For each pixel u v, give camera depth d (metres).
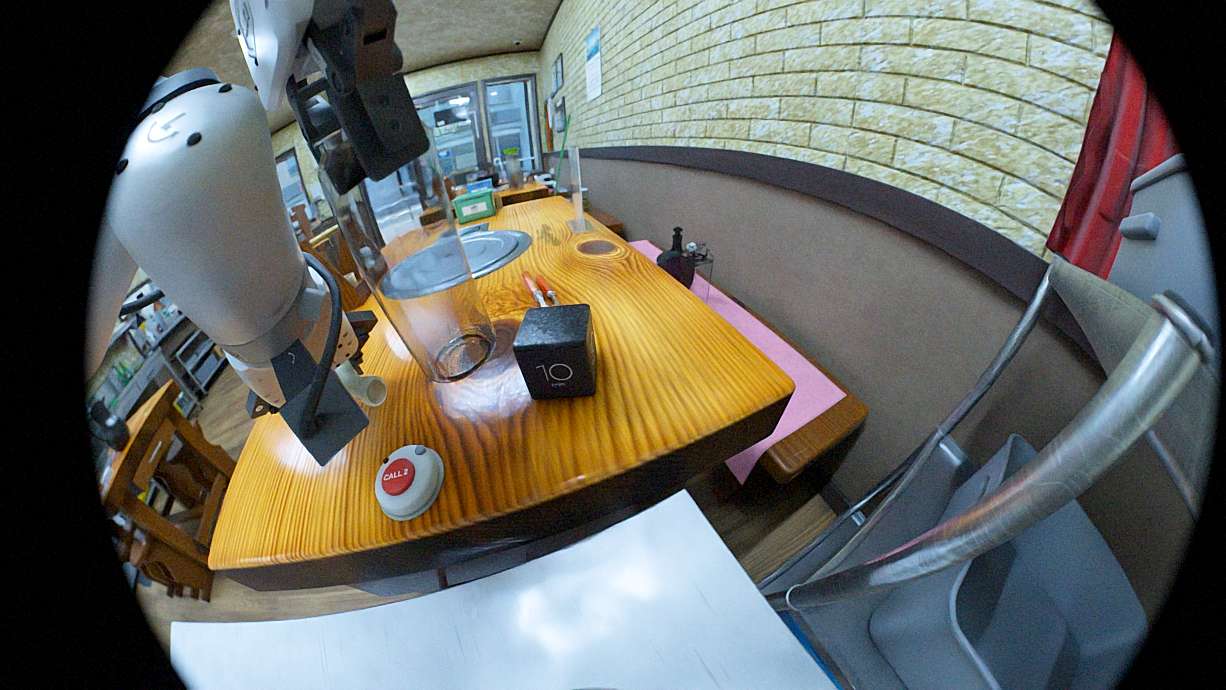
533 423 0.225
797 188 0.606
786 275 0.770
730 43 0.551
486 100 2.751
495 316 0.349
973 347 0.352
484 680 0.104
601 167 1.825
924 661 0.111
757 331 0.802
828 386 0.636
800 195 0.625
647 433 0.221
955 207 0.310
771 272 0.821
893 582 0.109
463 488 0.176
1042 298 0.169
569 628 0.143
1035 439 0.240
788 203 0.670
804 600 0.196
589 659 0.127
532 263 0.482
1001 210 0.235
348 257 0.455
